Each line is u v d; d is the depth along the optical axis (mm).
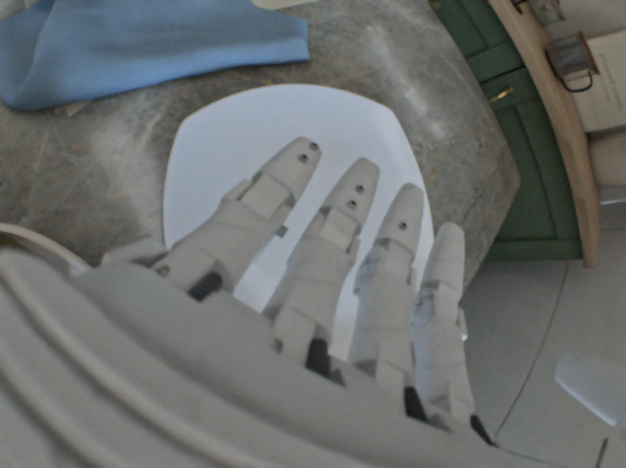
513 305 672
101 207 156
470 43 435
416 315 85
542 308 594
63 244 142
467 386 59
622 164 430
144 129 171
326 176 226
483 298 771
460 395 55
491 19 367
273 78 218
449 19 429
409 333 65
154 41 162
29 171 129
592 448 243
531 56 348
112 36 142
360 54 265
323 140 229
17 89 100
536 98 404
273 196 77
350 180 94
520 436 379
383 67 279
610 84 380
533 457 322
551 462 286
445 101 328
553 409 374
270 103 200
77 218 148
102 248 156
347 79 254
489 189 364
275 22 209
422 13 333
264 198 74
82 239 149
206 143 177
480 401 512
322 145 228
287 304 52
